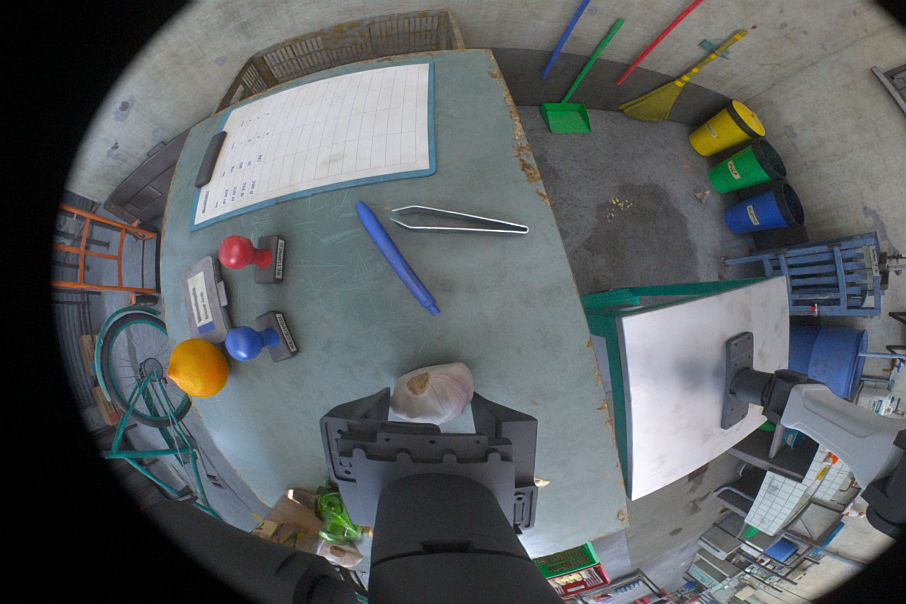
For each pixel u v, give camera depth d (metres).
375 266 0.205
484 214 0.234
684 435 0.307
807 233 1.085
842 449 0.081
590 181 1.163
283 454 0.151
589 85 0.989
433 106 0.226
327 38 0.308
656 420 0.294
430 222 0.221
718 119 1.112
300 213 0.188
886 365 0.570
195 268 0.133
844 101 0.457
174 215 0.126
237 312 0.160
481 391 0.219
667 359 0.304
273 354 0.156
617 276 1.151
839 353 0.705
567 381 0.240
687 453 0.309
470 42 0.598
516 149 0.247
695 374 0.316
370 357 0.197
